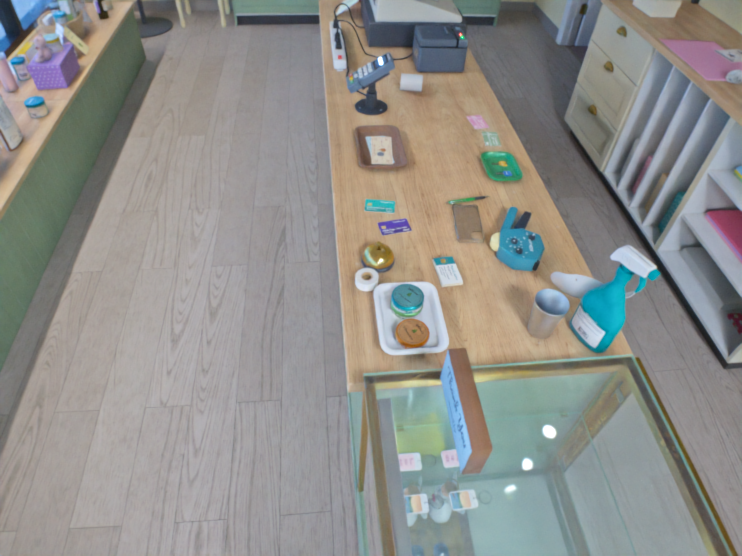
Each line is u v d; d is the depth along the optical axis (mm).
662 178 2625
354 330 1137
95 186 2899
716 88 2082
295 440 1911
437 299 1170
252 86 3780
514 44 4536
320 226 2738
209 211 2786
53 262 2478
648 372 2182
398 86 1934
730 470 1884
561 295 1105
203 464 1831
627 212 2892
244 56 4131
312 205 2855
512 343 1131
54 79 2740
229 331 2242
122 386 2031
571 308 1208
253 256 2564
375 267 1245
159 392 2021
